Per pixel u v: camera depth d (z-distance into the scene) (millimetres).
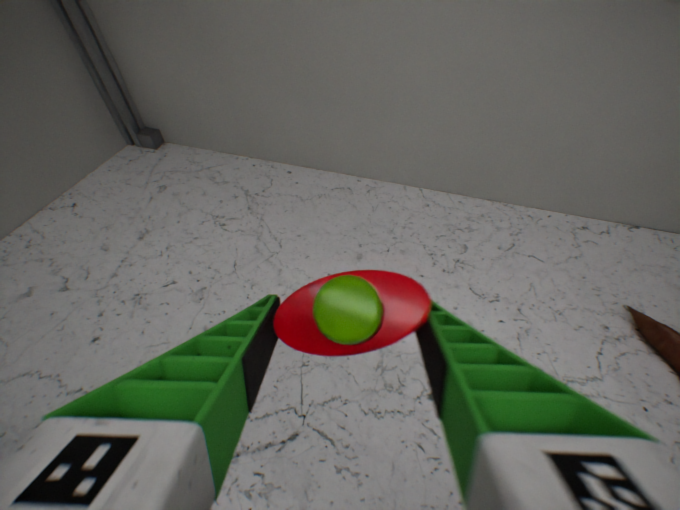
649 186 587
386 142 652
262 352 111
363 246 590
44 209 627
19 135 567
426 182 698
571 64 483
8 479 57
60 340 453
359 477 360
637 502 54
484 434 67
